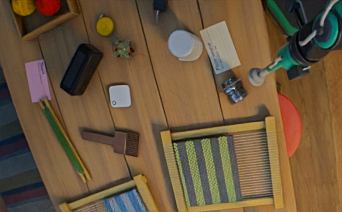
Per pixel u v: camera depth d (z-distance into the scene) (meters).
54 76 0.829
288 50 0.558
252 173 0.944
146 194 0.949
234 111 0.869
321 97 1.535
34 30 0.738
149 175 0.954
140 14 0.763
